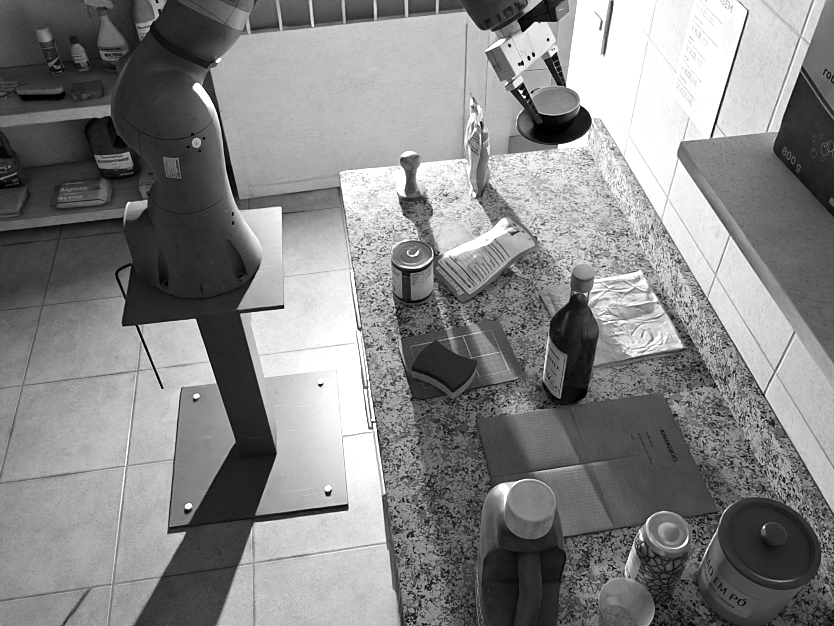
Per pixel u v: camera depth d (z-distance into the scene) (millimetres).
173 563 1955
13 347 2473
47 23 2620
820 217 753
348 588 1903
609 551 1025
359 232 1486
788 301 678
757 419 1102
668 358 1255
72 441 2218
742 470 1108
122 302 2607
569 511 1062
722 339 1189
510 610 839
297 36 2555
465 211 1525
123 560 1962
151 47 1358
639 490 1083
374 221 1508
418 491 1093
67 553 1977
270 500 2062
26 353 2454
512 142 3228
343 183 1595
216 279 1592
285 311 2566
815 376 985
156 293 1620
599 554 1022
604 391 1211
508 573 829
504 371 1238
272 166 2916
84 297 2627
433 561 1019
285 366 2401
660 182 1374
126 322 1564
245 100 2702
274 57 2610
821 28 723
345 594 1893
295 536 2002
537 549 772
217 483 2101
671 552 887
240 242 1610
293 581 1918
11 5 2559
